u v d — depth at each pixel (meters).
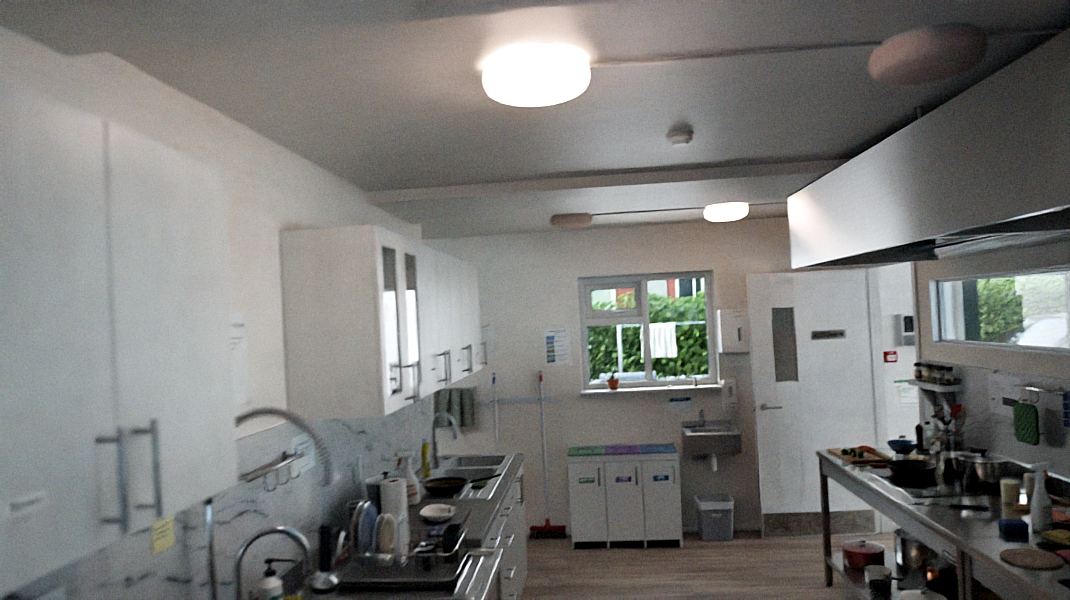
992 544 2.621
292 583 2.496
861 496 3.794
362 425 3.405
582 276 5.837
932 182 2.400
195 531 1.959
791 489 5.419
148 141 1.286
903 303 5.585
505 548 3.754
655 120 2.597
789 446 5.426
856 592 3.918
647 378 5.866
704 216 5.389
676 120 2.611
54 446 1.021
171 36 1.495
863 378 5.399
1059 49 1.707
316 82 2.005
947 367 4.020
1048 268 3.180
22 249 0.982
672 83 2.180
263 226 2.497
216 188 1.518
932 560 4.019
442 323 3.627
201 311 1.435
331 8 1.409
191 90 2.010
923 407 4.494
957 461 3.643
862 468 3.945
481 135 2.685
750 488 5.679
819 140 3.042
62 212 1.063
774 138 2.967
